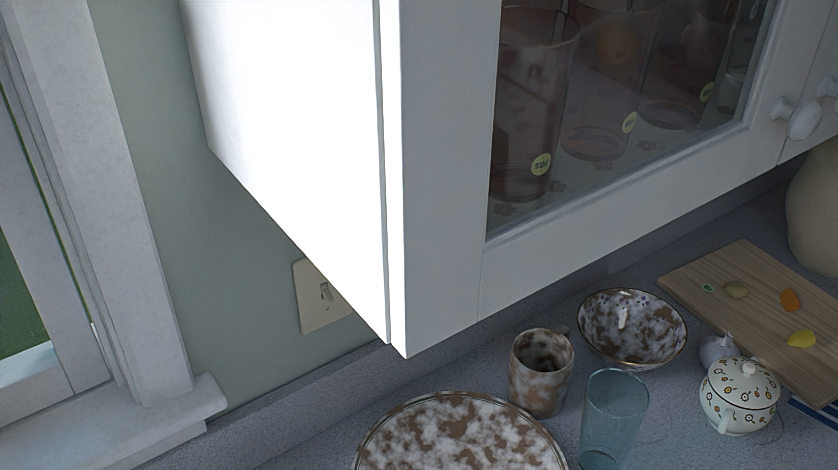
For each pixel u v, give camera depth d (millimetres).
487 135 427
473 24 377
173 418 803
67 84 587
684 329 1062
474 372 1083
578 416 1023
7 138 642
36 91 578
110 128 621
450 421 1002
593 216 537
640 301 1125
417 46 364
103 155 631
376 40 373
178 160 692
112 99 611
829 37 599
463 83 395
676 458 972
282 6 448
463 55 384
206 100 649
